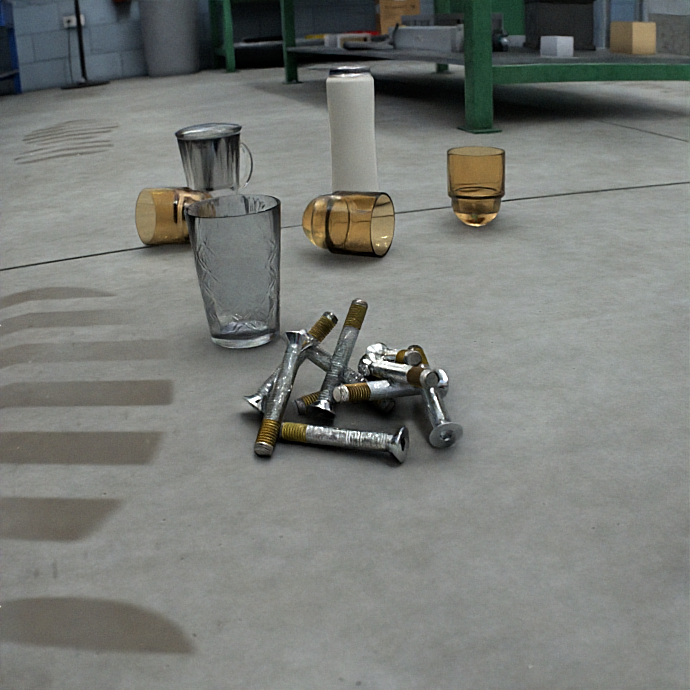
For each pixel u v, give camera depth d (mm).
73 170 1573
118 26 4905
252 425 529
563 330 655
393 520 421
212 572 385
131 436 519
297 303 746
